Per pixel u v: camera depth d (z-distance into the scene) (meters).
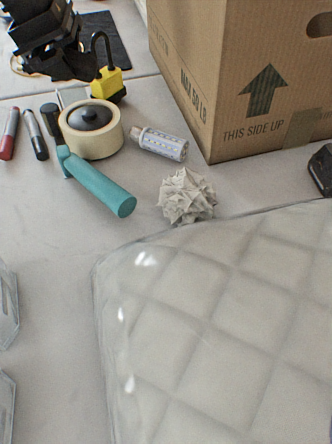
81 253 0.445
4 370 0.358
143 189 0.513
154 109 0.637
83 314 0.394
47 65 0.413
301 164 0.538
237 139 0.510
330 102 0.503
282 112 0.492
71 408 0.336
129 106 0.644
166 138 0.534
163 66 0.674
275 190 0.506
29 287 0.417
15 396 0.343
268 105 0.475
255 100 0.461
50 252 0.447
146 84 0.689
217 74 0.417
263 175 0.526
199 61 0.467
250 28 0.378
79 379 0.352
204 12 0.410
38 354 0.368
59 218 0.482
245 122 0.488
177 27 0.528
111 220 0.478
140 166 0.544
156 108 0.639
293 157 0.549
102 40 0.799
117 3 0.945
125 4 0.939
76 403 0.338
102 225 0.473
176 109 0.635
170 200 0.430
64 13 0.410
